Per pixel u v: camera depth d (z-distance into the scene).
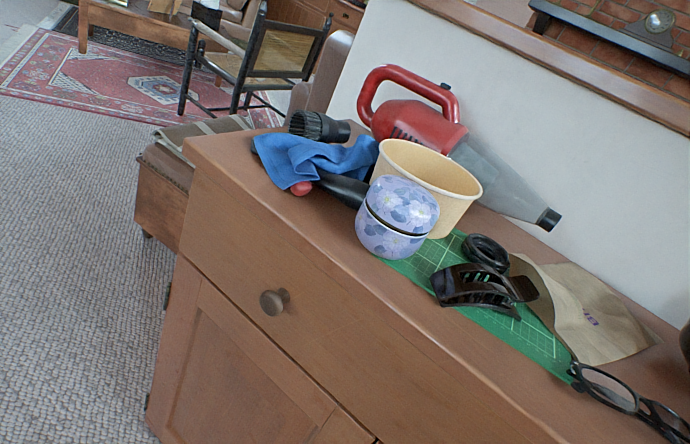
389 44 0.729
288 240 0.430
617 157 0.587
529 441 0.353
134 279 1.227
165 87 2.446
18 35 2.253
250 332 0.540
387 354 0.416
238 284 0.524
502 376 0.356
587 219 0.632
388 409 0.438
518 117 0.646
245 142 0.533
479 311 0.420
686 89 2.490
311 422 0.534
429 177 0.593
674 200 0.564
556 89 0.605
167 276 1.287
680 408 0.424
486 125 0.677
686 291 0.587
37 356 0.942
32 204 1.308
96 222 1.353
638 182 0.582
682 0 2.390
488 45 0.640
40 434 0.824
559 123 0.616
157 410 0.792
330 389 0.482
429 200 0.407
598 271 0.644
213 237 0.525
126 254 1.293
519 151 0.659
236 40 3.607
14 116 1.647
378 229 0.399
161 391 0.755
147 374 1.009
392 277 0.414
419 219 0.385
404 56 0.721
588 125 0.596
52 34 2.434
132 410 0.928
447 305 0.397
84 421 0.873
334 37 1.349
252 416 0.601
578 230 0.644
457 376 0.360
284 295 0.472
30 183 1.379
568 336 0.438
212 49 2.621
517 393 0.346
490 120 0.671
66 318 1.044
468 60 0.663
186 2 3.276
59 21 2.644
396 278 0.415
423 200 0.399
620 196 0.599
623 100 0.548
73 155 1.591
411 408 0.419
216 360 0.612
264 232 0.468
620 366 0.445
